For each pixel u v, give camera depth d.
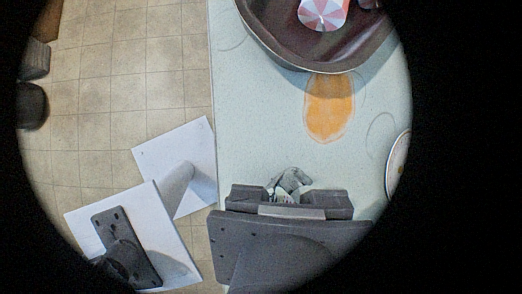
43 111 0.987
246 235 0.100
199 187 0.958
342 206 0.096
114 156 0.990
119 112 1.017
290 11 0.274
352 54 0.201
